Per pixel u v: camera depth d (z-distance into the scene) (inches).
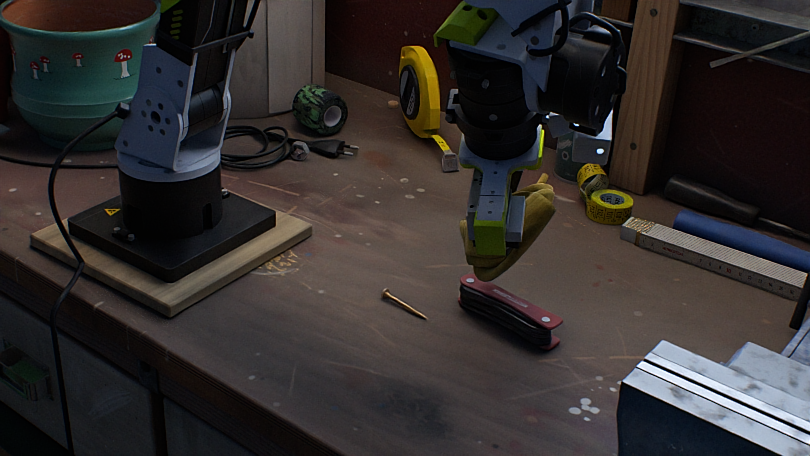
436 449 28.90
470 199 29.22
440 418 30.11
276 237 37.99
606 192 42.24
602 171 42.19
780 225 41.23
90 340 35.87
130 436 36.62
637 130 42.77
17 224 38.92
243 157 44.29
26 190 41.40
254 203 39.04
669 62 40.97
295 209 41.15
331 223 40.27
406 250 38.71
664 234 39.58
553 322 33.13
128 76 43.69
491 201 28.50
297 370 31.79
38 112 43.30
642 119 42.43
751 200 42.47
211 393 31.63
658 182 44.93
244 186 42.71
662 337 34.44
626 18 41.40
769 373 25.54
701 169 43.39
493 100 27.72
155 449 35.94
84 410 38.20
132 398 35.48
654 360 23.29
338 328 33.92
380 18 51.55
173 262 34.93
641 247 39.83
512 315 33.69
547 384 31.82
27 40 41.81
